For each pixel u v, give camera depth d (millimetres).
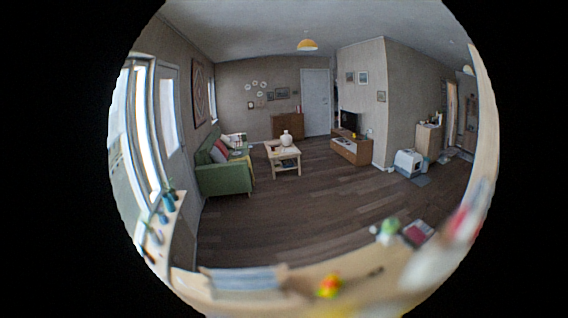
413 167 2820
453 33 1063
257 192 2858
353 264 743
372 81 3231
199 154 2400
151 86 1031
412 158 2812
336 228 1995
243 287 507
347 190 2802
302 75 5260
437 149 3196
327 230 1976
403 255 707
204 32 1817
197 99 2692
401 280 186
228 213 2285
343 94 4417
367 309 108
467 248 96
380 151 3345
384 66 2789
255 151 4773
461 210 219
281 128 5168
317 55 5208
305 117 5663
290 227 2062
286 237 1891
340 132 4148
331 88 5653
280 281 663
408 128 3255
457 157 3381
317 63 5295
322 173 3431
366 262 738
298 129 5326
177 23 1105
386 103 2973
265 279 572
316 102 5636
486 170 614
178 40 1466
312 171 3534
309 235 1914
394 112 3025
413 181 2767
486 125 609
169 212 1042
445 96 3526
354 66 3705
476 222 142
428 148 3032
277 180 3242
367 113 3597
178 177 1683
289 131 5268
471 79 2838
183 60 1847
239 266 1402
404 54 2785
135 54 513
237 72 4674
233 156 3204
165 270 443
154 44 829
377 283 201
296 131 5324
